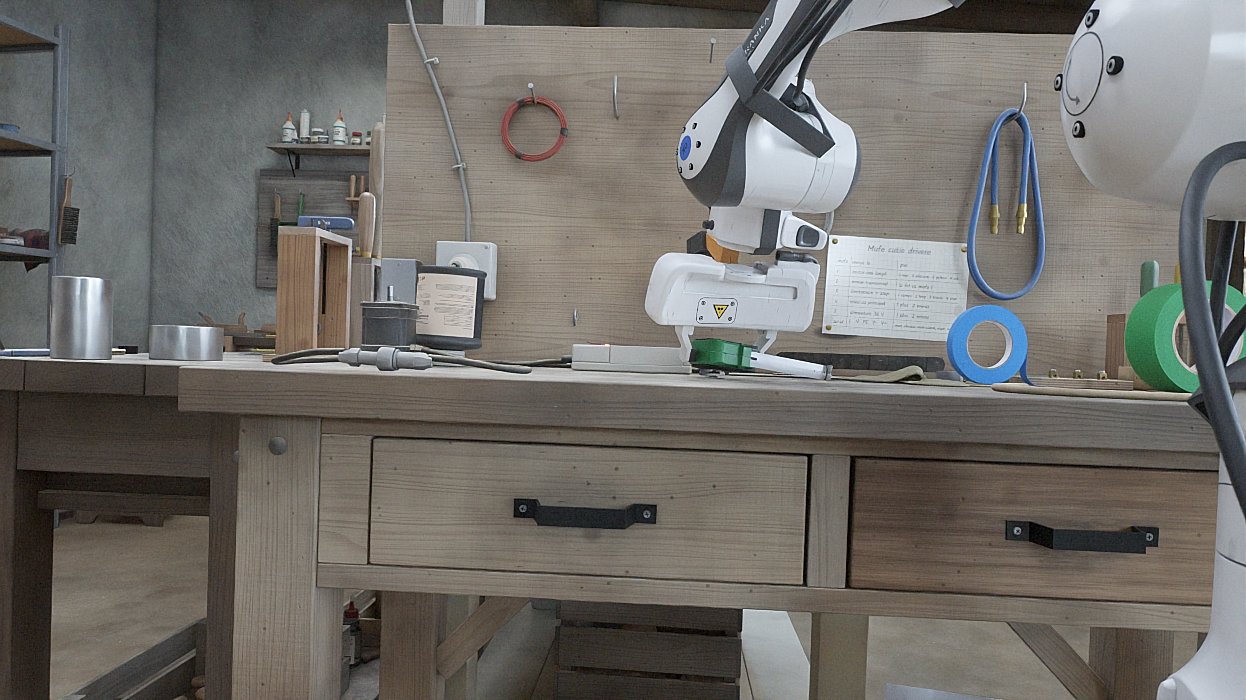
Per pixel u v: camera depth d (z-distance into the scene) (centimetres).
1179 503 79.6
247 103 487.8
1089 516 80.1
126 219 474.4
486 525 83.1
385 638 128.6
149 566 328.8
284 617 84.1
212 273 490.4
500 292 133.9
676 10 474.1
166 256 491.7
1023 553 80.5
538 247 133.5
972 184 129.9
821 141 79.6
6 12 401.5
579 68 132.7
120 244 471.0
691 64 131.8
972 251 124.5
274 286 485.5
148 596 291.6
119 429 116.2
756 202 83.2
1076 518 80.2
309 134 486.2
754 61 74.7
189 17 488.8
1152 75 31.1
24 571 119.2
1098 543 76.7
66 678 221.0
